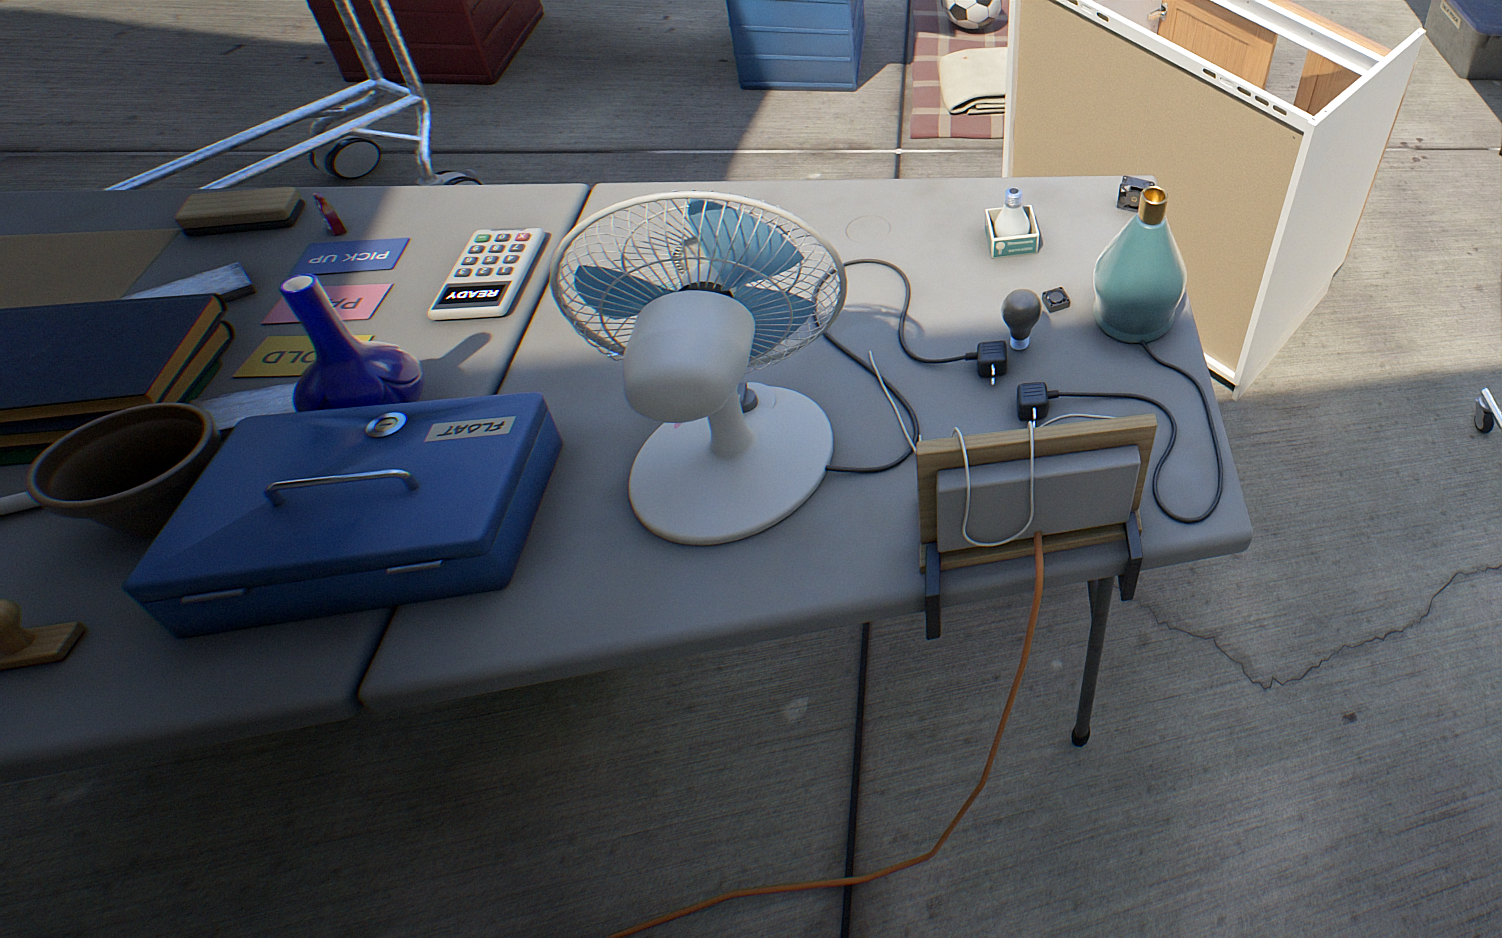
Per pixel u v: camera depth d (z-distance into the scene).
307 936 1.159
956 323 1.290
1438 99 3.693
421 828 1.265
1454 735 1.689
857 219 1.409
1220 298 2.061
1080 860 1.408
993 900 1.345
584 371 1.100
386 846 1.242
